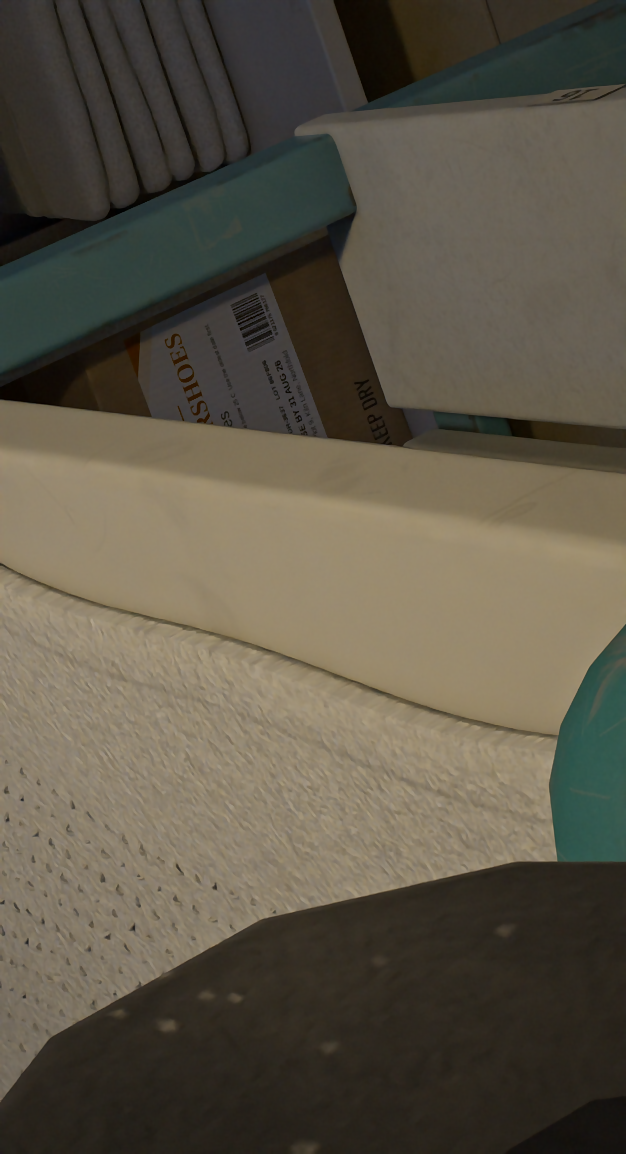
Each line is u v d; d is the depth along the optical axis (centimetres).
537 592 35.1
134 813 49.9
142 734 47.9
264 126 211.7
